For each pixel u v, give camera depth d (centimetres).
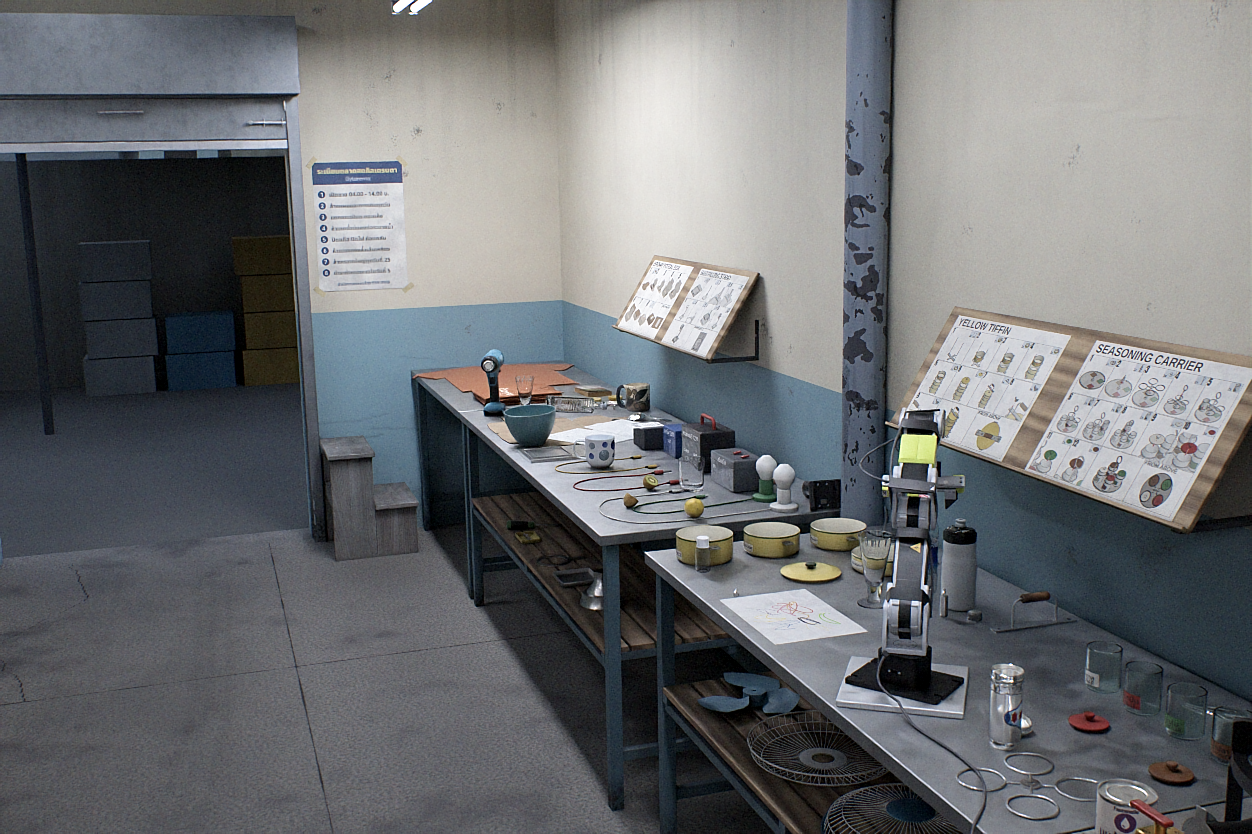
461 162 629.6
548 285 653.4
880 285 340.5
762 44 408.5
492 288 644.9
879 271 339.6
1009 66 287.9
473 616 522.4
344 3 600.7
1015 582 300.8
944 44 311.6
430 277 634.7
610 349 585.3
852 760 287.2
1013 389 278.3
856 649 260.4
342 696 445.6
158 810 368.3
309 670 469.5
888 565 304.2
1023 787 201.8
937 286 322.8
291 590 559.8
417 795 373.9
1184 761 209.4
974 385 291.0
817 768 283.9
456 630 507.0
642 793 372.2
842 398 350.8
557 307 656.8
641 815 359.6
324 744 408.5
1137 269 253.8
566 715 426.2
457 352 645.2
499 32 624.4
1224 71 228.7
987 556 311.0
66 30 546.3
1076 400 259.3
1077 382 261.7
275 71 574.1
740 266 438.5
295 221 602.7
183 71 562.8
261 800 372.9
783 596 293.1
